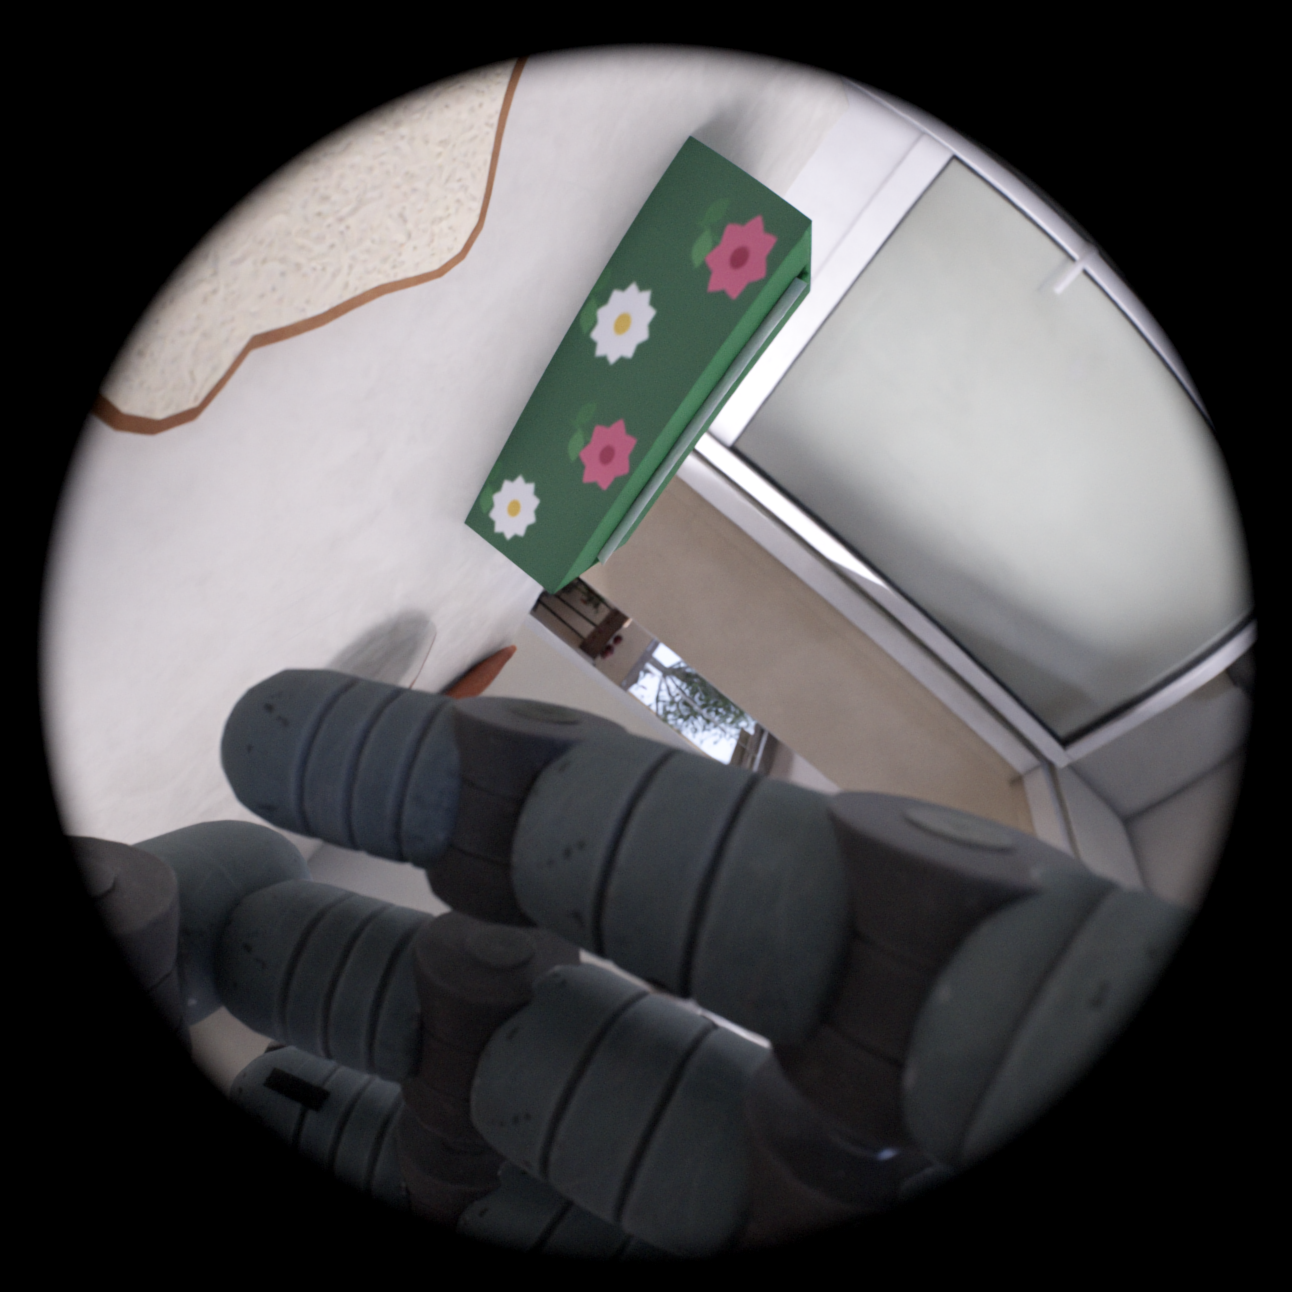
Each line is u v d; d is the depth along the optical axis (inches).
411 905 16.71
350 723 2.67
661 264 6.65
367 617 8.26
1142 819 60.73
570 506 8.37
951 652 54.03
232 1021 12.13
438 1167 2.77
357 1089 3.22
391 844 2.65
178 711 5.39
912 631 57.01
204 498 3.94
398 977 2.78
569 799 2.37
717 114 5.92
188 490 3.74
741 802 2.25
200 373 2.65
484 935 3.14
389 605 8.69
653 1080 2.31
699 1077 2.33
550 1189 2.77
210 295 2.34
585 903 2.22
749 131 6.93
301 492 4.99
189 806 6.88
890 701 67.92
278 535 5.11
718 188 6.09
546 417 7.90
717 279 6.55
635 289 6.86
